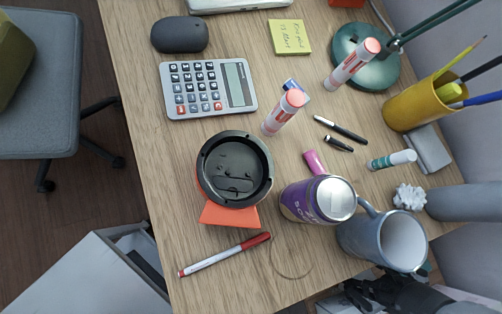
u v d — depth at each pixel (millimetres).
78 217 956
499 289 458
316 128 409
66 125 598
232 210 299
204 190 290
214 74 371
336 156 405
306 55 439
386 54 425
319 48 449
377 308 350
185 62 368
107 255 450
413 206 372
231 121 377
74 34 657
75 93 625
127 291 444
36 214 927
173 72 360
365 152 420
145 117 349
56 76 606
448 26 428
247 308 322
